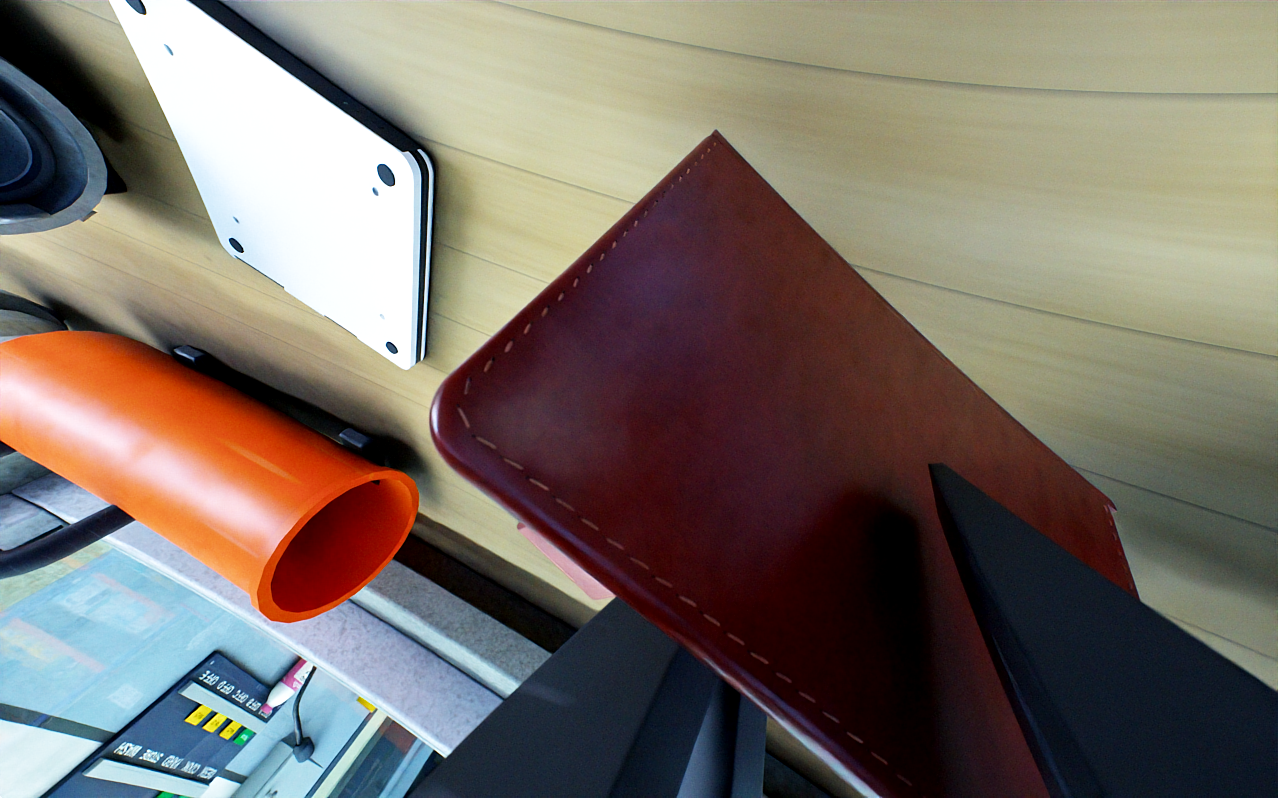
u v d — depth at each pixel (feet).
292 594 1.124
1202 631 0.571
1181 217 0.379
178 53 0.675
